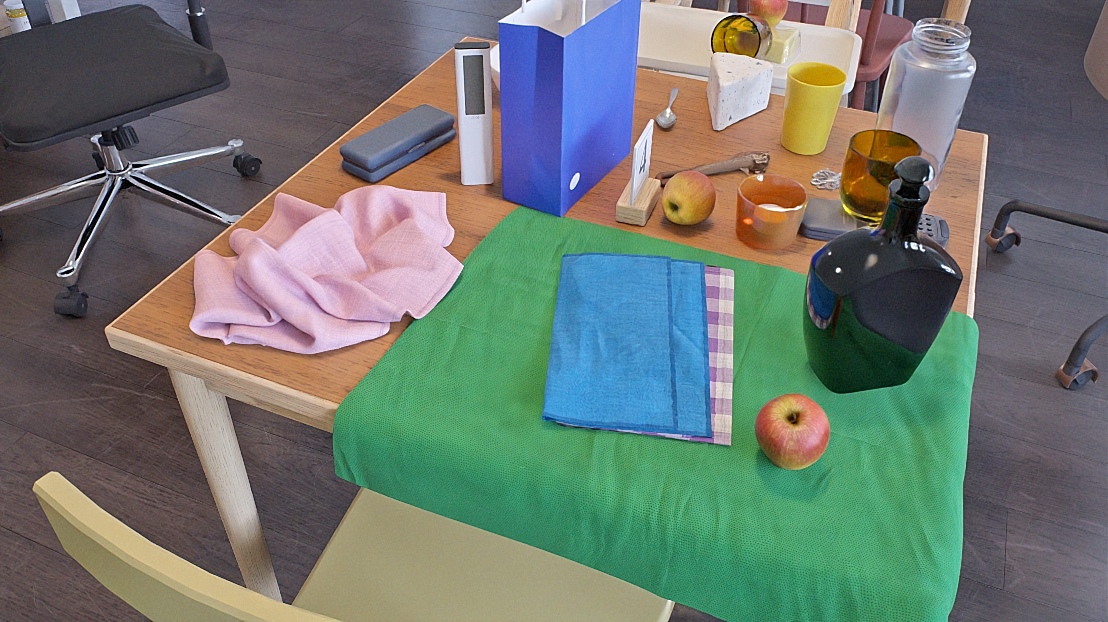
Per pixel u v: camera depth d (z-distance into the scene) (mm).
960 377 860
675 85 1344
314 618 537
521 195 1076
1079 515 1660
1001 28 3457
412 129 1153
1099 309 2130
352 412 820
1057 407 1876
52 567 1550
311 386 845
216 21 3417
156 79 1955
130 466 1728
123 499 1666
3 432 1790
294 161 2616
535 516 777
